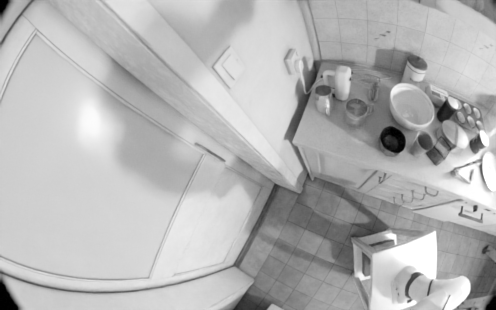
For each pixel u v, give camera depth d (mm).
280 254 1282
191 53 276
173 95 399
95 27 163
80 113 290
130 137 462
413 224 823
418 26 295
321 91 696
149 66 275
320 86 665
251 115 524
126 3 132
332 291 912
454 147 298
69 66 212
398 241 840
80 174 318
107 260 397
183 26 248
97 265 348
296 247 1254
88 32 185
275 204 1530
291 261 1209
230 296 870
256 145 572
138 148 497
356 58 700
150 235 597
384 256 454
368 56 638
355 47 640
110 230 424
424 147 392
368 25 479
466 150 272
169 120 563
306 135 714
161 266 652
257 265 1316
